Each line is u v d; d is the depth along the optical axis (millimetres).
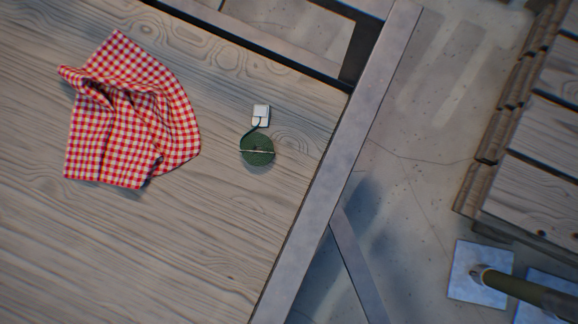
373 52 523
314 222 503
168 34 840
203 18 833
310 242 501
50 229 804
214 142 821
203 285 794
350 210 1310
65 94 830
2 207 808
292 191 813
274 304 494
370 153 1326
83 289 794
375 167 1322
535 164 1045
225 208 811
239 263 801
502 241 1230
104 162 808
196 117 826
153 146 792
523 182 978
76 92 831
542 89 999
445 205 1311
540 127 990
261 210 809
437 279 1290
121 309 790
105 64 834
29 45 839
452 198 1313
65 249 801
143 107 826
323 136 821
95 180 796
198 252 803
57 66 835
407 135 1332
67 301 793
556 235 967
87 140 811
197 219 809
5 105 829
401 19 527
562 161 983
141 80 826
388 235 1302
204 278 796
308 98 828
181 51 837
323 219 504
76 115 823
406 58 1355
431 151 1327
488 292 1281
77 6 845
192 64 835
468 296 1280
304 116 825
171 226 808
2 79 833
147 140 797
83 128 820
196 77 832
